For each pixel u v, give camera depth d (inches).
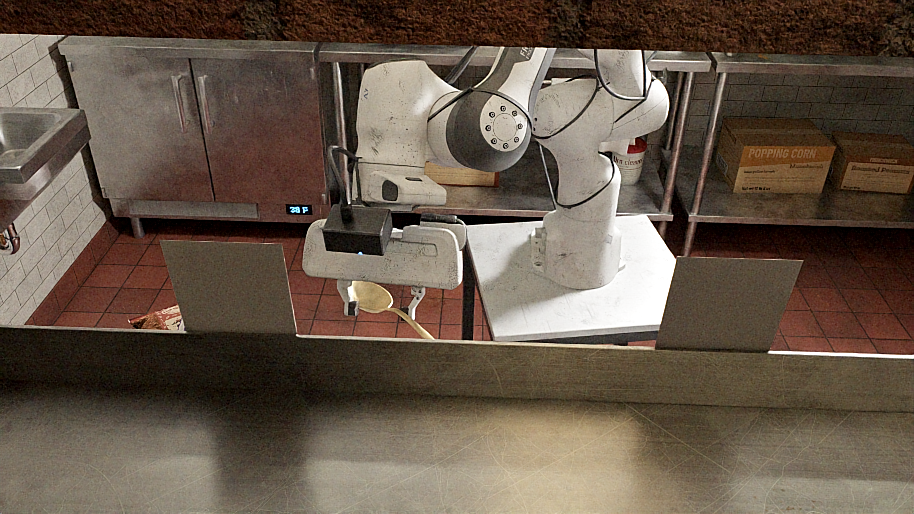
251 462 20.09
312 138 118.92
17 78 105.24
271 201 125.31
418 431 21.06
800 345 113.08
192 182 123.91
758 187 129.98
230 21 11.50
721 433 21.16
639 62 50.32
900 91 139.69
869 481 19.86
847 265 130.59
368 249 33.33
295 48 111.14
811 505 19.20
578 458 20.35
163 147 120.68
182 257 19.75
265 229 137.45
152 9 11.44
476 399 22.11
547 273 59.43
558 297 57.57
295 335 21.28
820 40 11.33
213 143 119.99
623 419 21.54
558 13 11.26
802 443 20.90
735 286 19.67
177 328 45.78
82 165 123.32
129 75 114.40
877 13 11.09
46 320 113.53
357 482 19.60
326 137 121.98
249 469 19.89
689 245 127.68
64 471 19.75
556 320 55.29
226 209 128.55
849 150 129.40
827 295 123.41
